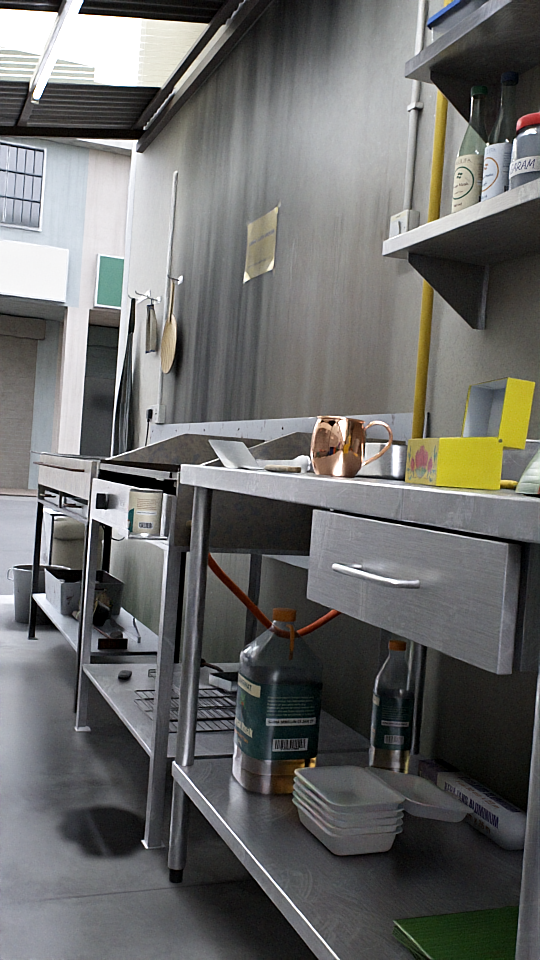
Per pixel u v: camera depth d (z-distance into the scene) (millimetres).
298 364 2972
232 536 2099
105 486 2713
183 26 4589
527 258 1901
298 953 1667
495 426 1303
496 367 1979
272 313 3224
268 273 3284
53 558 4937
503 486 1418
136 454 2936
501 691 1896
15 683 3406
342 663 2568
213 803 1701
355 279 2635
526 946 853
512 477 1609
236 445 1857
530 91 1924
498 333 1980
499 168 1777
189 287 4197
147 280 4973
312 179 2966
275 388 3156
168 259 4518
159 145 4904
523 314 1903
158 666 2065
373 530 1137
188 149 4366
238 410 3482
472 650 929
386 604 1096
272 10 3407
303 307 2973
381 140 2537
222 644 3504
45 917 1729
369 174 2592
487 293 2026
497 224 1693
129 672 2794
